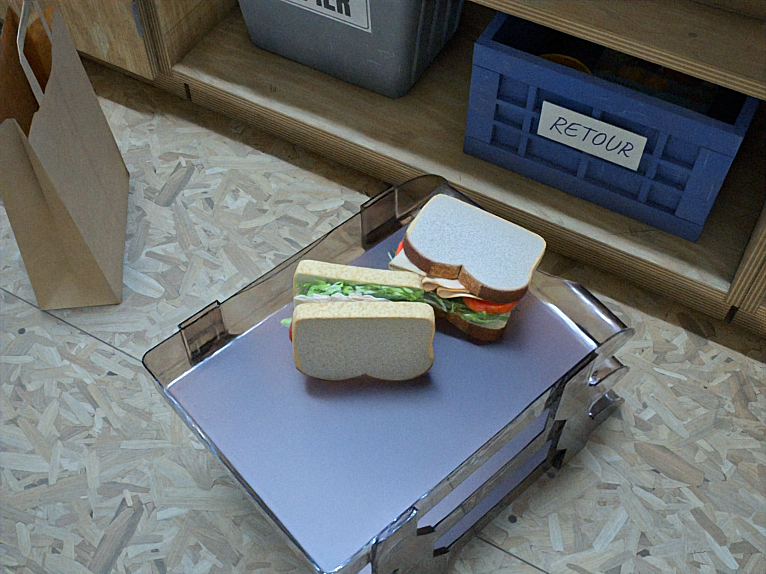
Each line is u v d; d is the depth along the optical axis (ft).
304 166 4.106
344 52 3.804
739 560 3.045
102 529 3.089
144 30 3.846
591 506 3.154
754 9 2.860
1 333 3.557
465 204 2.867
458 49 4.105
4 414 3.346
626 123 3.228
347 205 3.969
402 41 3.592
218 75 3.986
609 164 3.369
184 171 4.082
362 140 3.755
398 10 3.447
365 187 4.034
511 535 3.089
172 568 3.012
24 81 3.504
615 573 3.015
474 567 3.023
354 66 3.844
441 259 2.673
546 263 3.788
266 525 3.103
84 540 3.066
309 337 2.516
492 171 3.657
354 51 3.766
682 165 3.215
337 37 3.750
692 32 2.841
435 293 2.768
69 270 3.542
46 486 3.180
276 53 4.048
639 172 3.342
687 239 3.446
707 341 3.565
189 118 4.285
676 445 3.296
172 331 3.570
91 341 3.539
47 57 3.400
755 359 3.517
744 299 3.292
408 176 3.948
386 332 2.509
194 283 3.710
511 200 3.566
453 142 3.753
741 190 3.608
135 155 4.138
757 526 3.116
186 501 3.152
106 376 3.446
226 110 4.264
